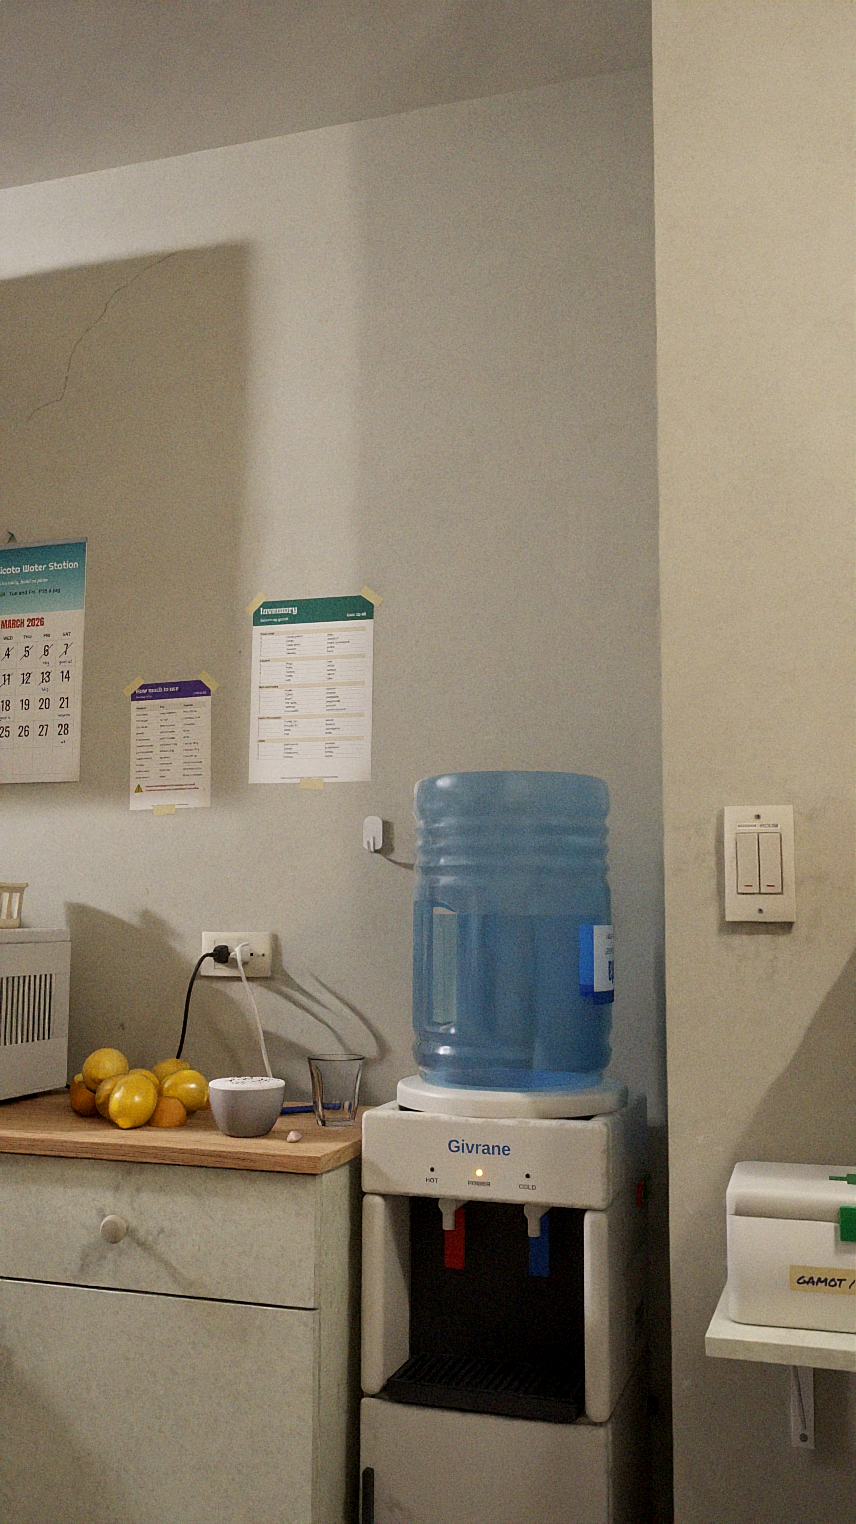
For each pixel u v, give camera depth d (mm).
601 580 2005
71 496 2315
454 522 2088
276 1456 1577
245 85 2122
